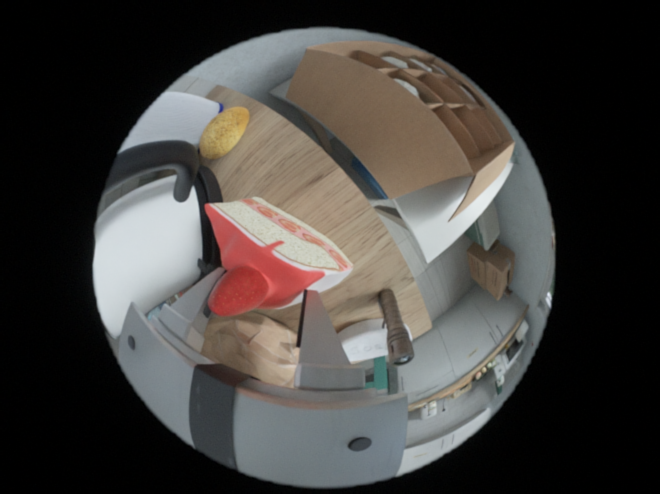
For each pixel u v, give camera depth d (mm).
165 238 69
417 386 661
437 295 1097
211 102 51
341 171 112
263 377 75
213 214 73
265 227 90
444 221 243
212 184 115
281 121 96
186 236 96
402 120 97
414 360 942
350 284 147
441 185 217
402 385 754
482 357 341
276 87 157
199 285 60
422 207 246
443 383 489
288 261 74
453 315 975
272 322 134
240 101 78
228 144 94
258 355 85
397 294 144
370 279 142
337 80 82
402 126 105
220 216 74
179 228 85
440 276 1031
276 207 131
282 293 83
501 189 275
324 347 55
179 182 62
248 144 108
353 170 880
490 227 484
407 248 1008
